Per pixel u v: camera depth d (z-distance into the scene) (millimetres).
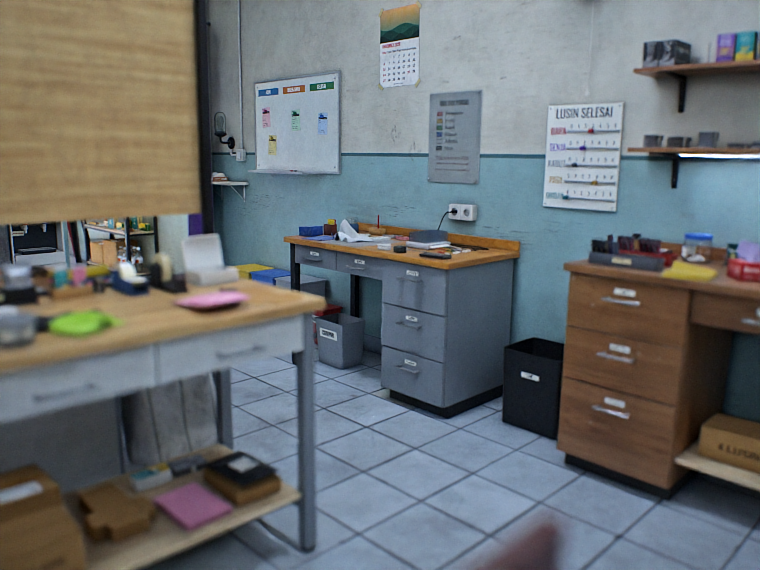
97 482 1978
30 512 1630
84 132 1908
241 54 4652
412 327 2962
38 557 1450
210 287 1970
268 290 1928
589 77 2799
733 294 1983
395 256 3021
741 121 2390
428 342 2956
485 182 3267
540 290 3118
